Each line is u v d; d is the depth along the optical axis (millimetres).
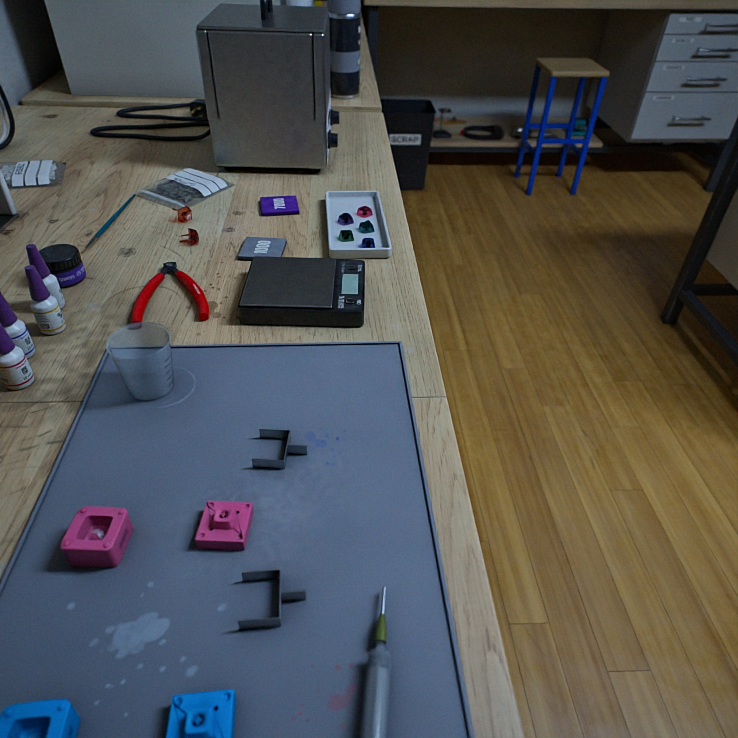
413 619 360
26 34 1198
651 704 1085
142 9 1094
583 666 1132
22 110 1096
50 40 1298
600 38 3071
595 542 1345
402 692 328
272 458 457
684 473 1511
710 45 2496
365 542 401
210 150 970
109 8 1091
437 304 2087
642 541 1350
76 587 372
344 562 389
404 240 745
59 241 719
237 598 368
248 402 505
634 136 2720
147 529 405
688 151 3013
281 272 633
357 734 312
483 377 1783
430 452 469
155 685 328
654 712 1075
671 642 1173
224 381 525
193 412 494
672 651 1160
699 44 2491
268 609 363
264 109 838
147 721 315
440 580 381
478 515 1393
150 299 627
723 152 2790
